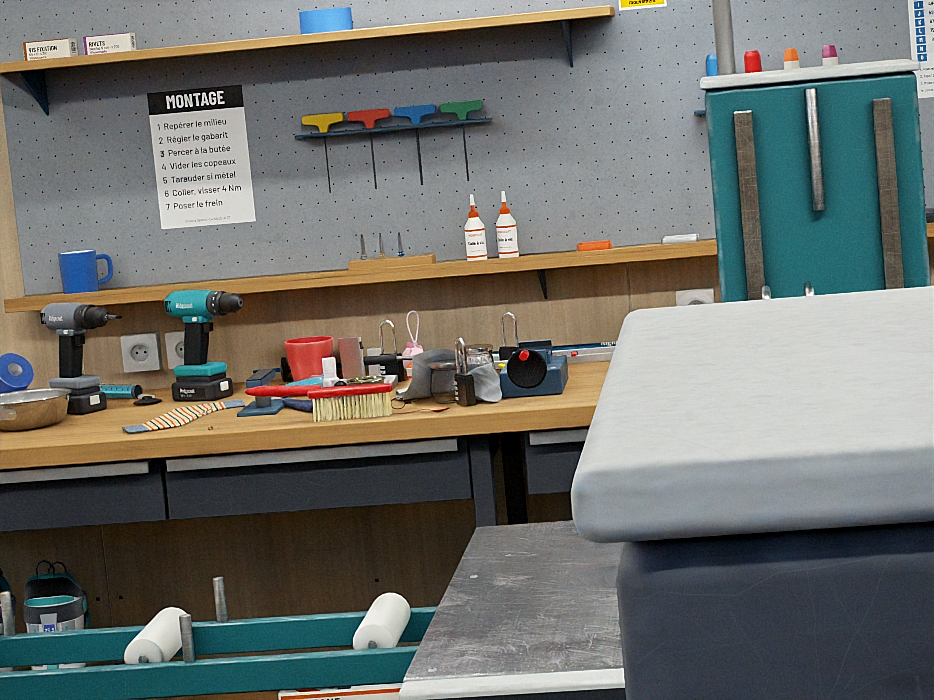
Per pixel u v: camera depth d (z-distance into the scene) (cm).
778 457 33.9
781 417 36.9
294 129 503.7
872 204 288.5
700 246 482.7
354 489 448.5
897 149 287.3
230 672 276.7
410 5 497.5
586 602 278.6
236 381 514.0
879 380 39.7
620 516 34.0
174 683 277.6
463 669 253.6
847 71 286.2
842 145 287.9
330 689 487.0
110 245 511.5
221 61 503.4
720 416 37.6
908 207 288.1
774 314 50.1
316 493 449.4
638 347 46.8
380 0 498.0
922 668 34.4
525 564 302.1
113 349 516.0
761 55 491.0
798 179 289.1
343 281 491.7
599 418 38.8
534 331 505.4
